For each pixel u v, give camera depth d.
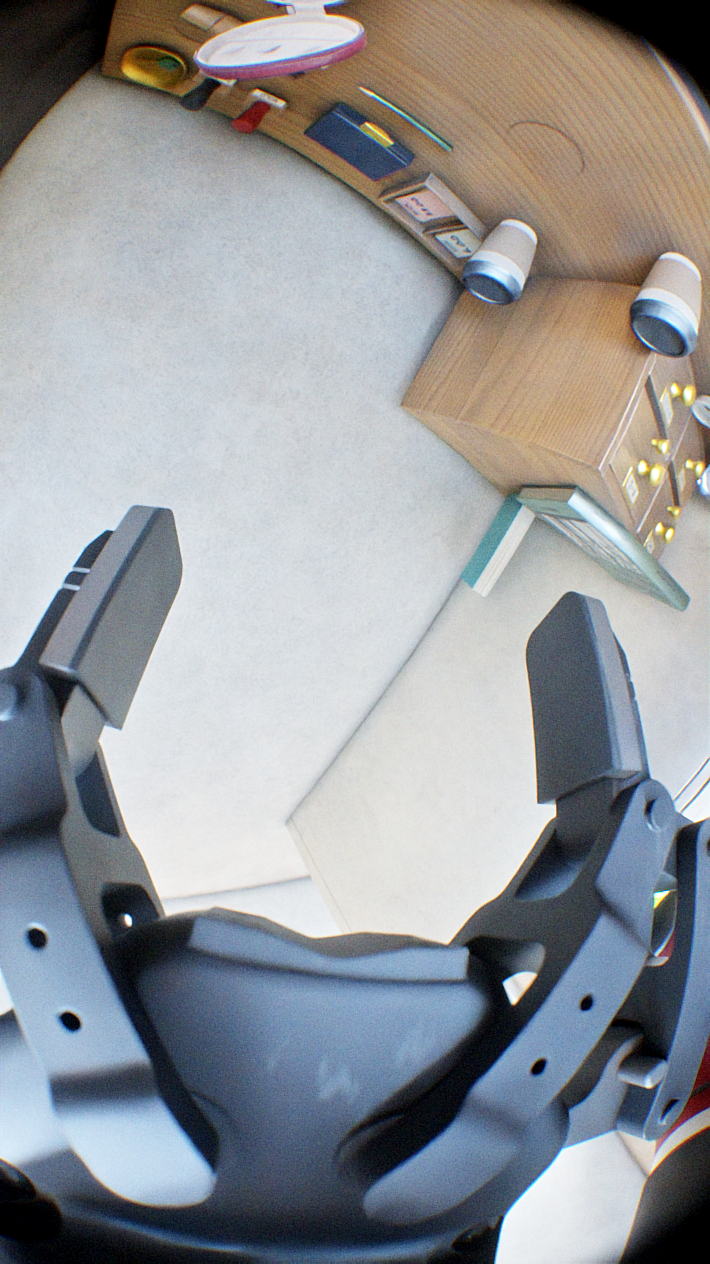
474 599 0.776
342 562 0.670
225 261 0.335
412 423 0.559
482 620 0.754
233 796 0.956
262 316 0.394
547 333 0.298
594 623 0.061
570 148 0.087
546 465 0.355
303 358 0.446
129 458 0.446
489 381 0.365
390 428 0.552
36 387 0.348
